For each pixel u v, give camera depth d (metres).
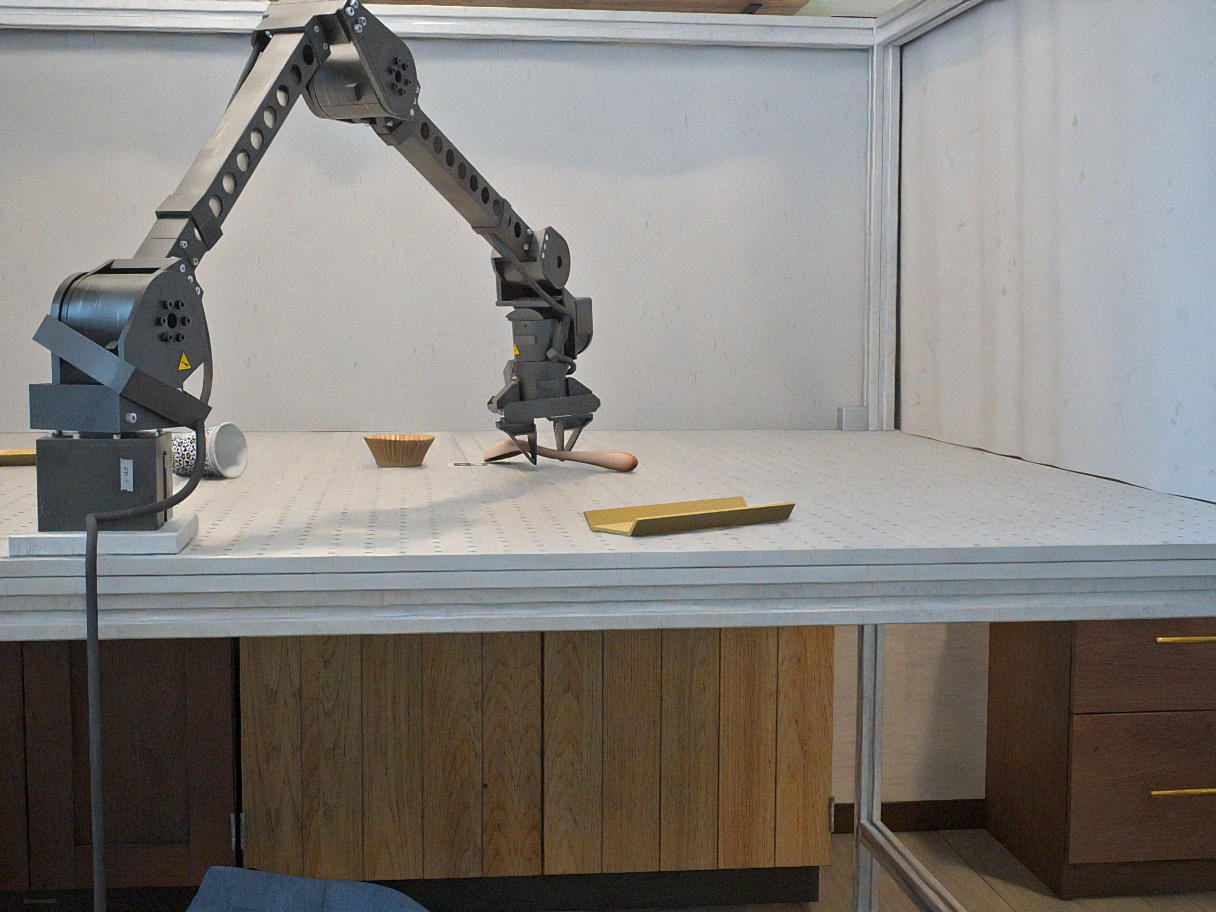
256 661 2.606
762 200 2.500
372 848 2.652
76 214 2.375
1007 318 2.067
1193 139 1.568
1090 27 1.807
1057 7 1.882
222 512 1.418
